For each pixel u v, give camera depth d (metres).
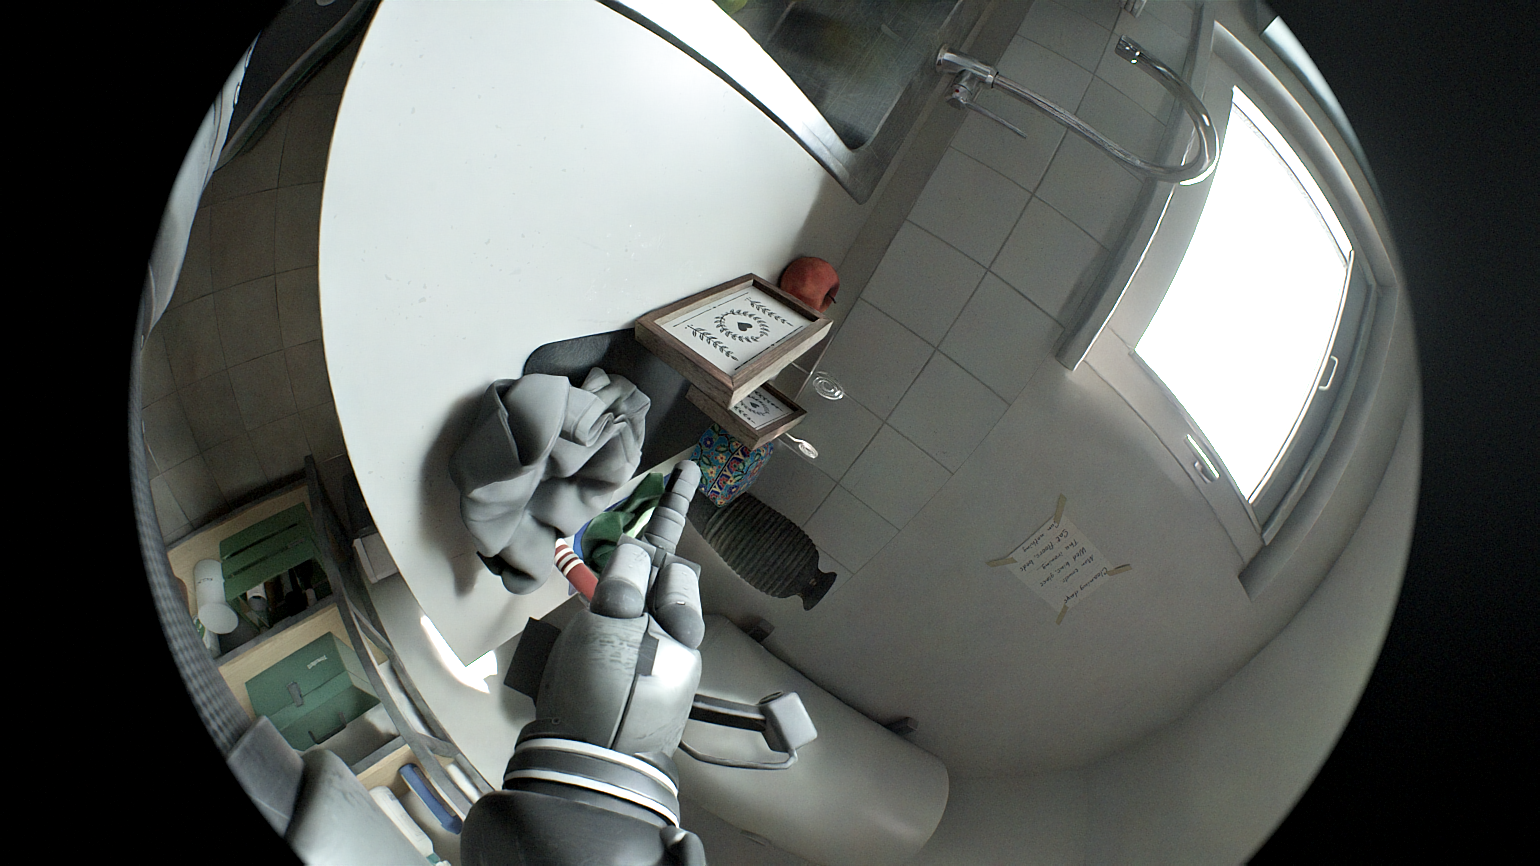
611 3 0.080
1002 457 0.532
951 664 0.670
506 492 0.189
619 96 0.130
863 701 0.822
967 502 0.577
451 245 0.115
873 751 0.594
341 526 0.634
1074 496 0.483
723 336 0.292
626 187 0.181
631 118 0.147
